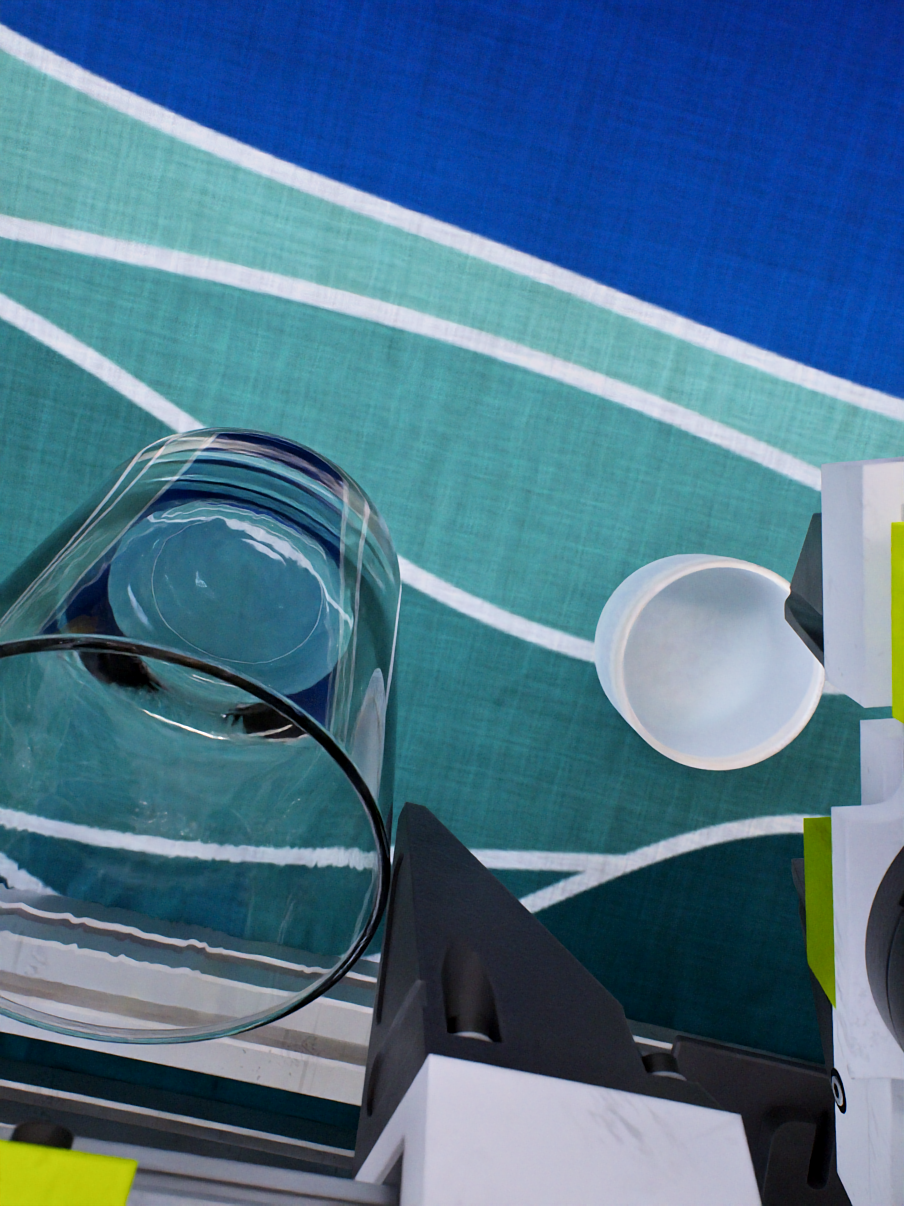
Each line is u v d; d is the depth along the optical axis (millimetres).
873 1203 173
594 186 368
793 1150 349
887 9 366
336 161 363
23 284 363
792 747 393
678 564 329
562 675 386
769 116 368
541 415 375
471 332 371
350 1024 355
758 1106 358
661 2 362
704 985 401
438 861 156
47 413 368
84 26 355
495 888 153
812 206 372
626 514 381
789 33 365
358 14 358
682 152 368
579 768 390
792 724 330
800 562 208
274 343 369
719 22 364
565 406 375
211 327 367
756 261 373
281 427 372
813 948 162
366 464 375
